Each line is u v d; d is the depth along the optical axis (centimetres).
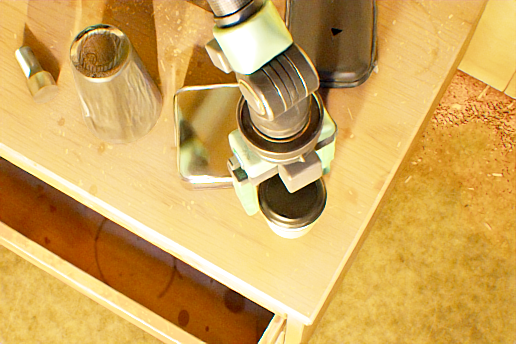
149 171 104.3
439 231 186.5
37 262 125.6
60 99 107.3
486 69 186.3
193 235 102.1
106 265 132.5
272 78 69.1
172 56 107.4
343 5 102.3
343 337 183.1
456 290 183.3
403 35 105.6
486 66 185.2
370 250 186.8
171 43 107.8
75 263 133.0
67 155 105.6
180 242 102.1
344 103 104.3
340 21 101.8
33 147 106.2
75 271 120.7
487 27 172.0
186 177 100.2
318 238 100.9
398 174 163.2
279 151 76.3
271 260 100.7
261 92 69.0
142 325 123.0
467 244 185.3
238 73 70.5
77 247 133.5
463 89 193.2
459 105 192.4
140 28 108.6
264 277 100.4
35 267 191.9
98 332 187.5
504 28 168.8
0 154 124.1
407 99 103.8
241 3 67.2
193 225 102.4
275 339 124.0
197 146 100.9
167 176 104.0
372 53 102.3
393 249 186.4
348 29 101.5
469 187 188.1
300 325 114.8
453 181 188.7
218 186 102.5
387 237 187.1
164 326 118.0
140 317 118.5
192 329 129.3
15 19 110.3
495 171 188.4
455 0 106.2
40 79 104.8
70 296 189.8
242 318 129.1
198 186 101.5
